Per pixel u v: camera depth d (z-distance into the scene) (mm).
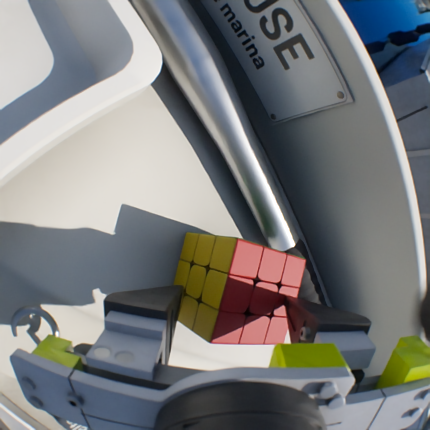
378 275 203
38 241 137
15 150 86
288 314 149
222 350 205
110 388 70
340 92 141
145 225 174
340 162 175
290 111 178
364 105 137
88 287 154
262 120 205
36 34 122
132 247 169
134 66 112
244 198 214
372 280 211
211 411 57
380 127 138
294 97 168
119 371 77
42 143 94
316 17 121
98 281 157
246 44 166
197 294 155
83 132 151
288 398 61
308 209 225
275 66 163
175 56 154
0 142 120
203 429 51
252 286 147
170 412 63
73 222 149
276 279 156
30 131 89
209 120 173
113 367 77
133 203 169
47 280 140
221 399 60
